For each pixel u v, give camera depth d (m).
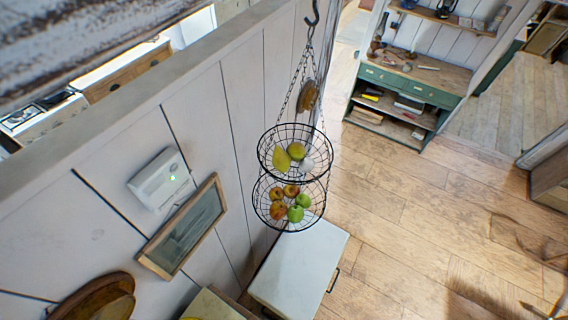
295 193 1.047
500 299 2.077
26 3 0.234
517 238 2.394
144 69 2.398
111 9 0.290
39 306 0.449
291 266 1.454
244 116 0.791
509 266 2.238
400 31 2.577
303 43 0.935
